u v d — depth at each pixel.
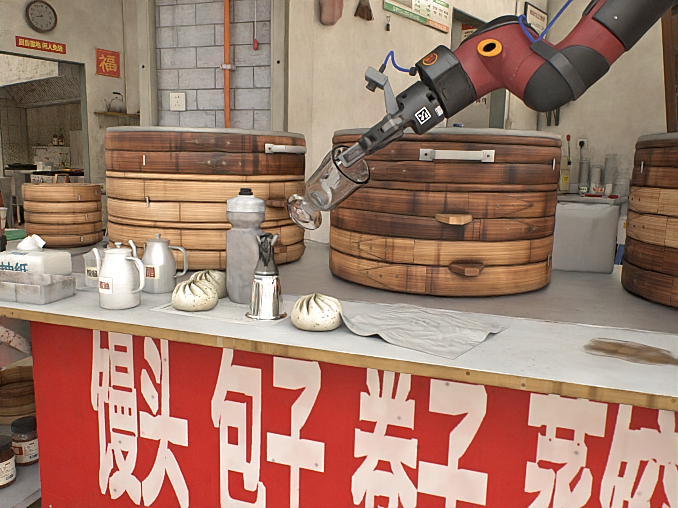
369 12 3.055
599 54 0.731
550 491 1.010
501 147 1.059
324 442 1.141
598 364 0.763
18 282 1.111
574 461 0.989
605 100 4.743
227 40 2.541
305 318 0.871
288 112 2.555
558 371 0.734
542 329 0.921
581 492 0.993
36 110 9.171
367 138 0.863
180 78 2.688
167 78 2.711
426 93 0.860
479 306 1.053
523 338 0.870
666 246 1.073
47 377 1.355
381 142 0.882
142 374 1.262
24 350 1.346
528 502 1.025
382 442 1.100
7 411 1.771
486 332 0.867
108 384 1.298
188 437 1.247
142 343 1.250
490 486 1.044
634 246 1.150
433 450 1.069
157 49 2.705
